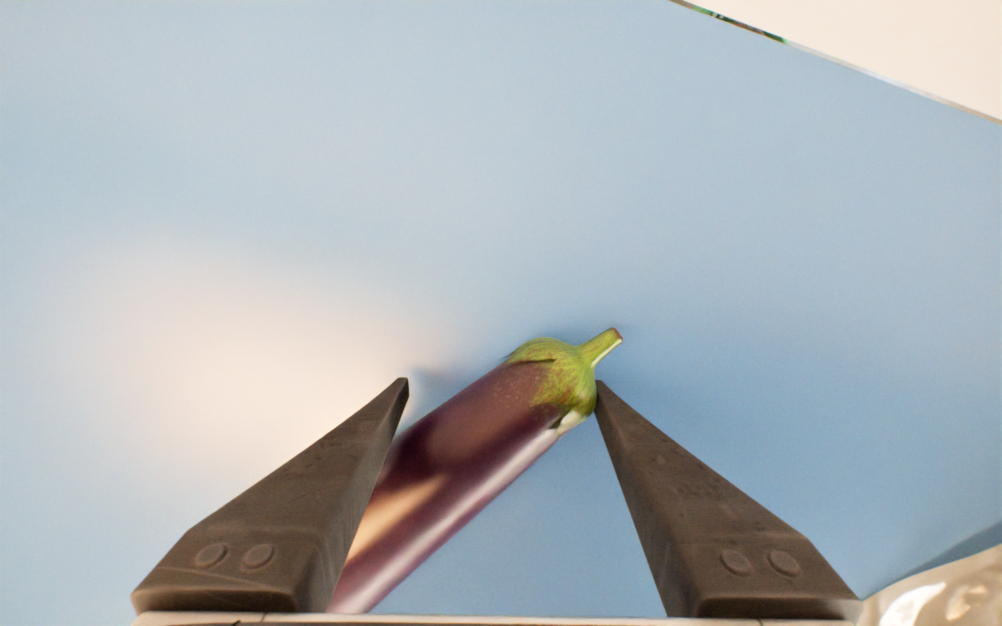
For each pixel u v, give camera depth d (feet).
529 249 0.521
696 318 0.531
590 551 0.532
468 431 0.393
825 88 0.532
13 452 0.502
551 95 0.518
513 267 0.521
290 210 0.509
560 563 0.531
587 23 0.518
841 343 0.539
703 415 0.534
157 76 0.500
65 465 0.505
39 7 0.493
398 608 0.524
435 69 0.512
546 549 0.530
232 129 0.504
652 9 0.521
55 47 0.495
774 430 0.538
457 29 0.512
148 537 0.510
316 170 0.509
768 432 0.538
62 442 0.504
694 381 0.533
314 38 0.506
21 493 0.504
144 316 0.505
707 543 0.241
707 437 0.535
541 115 0.519
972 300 0.545
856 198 0.536
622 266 0.526
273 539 0.240
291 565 0.225
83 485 0.506
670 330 0.530
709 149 0.528
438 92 0.513
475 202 0.518
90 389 0.504
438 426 0.408
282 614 0.212
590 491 0.530
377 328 0.516
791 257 0.534
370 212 0.513
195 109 0.502
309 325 0.513
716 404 0.535
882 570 0.548
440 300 0.518
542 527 0.529
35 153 0.496
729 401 0.535
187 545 0.236
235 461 0.513
